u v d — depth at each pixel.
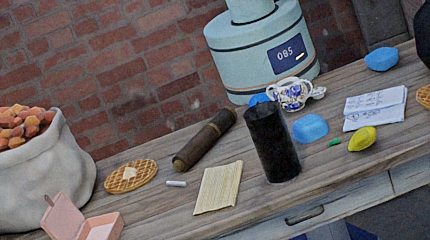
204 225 1.991
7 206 2.272
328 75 2.566
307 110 2.382
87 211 2.317
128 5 3.611
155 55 3.714
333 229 2.865
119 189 2.331
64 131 2.365
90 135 3.835
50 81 3.711
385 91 2.255
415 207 3.463
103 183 2.455
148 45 3.692
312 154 2.122
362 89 2.370
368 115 2.185
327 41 3.768
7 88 3.704
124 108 3.797
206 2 3.642
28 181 2.252
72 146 2.332
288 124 2.343
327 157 2.071
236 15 2.535
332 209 2.044
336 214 2.051
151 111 3.817
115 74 3.729
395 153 1.954
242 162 2.216
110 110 3.794
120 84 3.753
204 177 2.211
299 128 2.196
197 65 3.752
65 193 2.283
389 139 2.030
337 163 2.022
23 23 3.595
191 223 2.025
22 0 3.551
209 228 1.975
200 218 2.031
